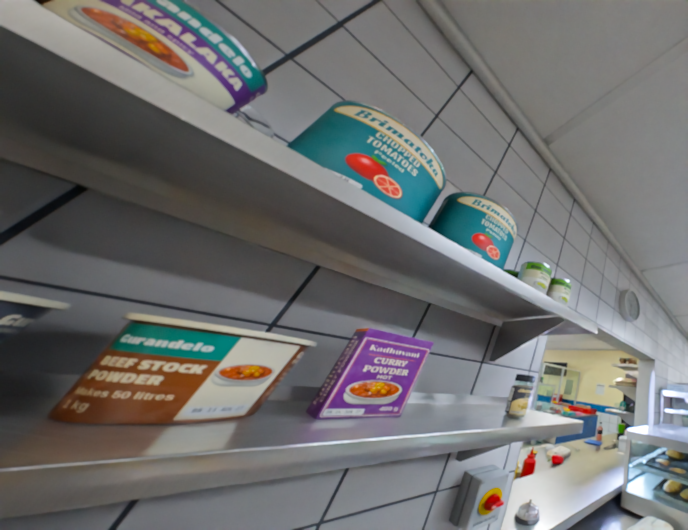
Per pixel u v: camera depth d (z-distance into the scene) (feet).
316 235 1.172
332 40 1.515
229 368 0.767
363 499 1.439
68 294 0.846
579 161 3.306
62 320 0.835
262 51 1.269
